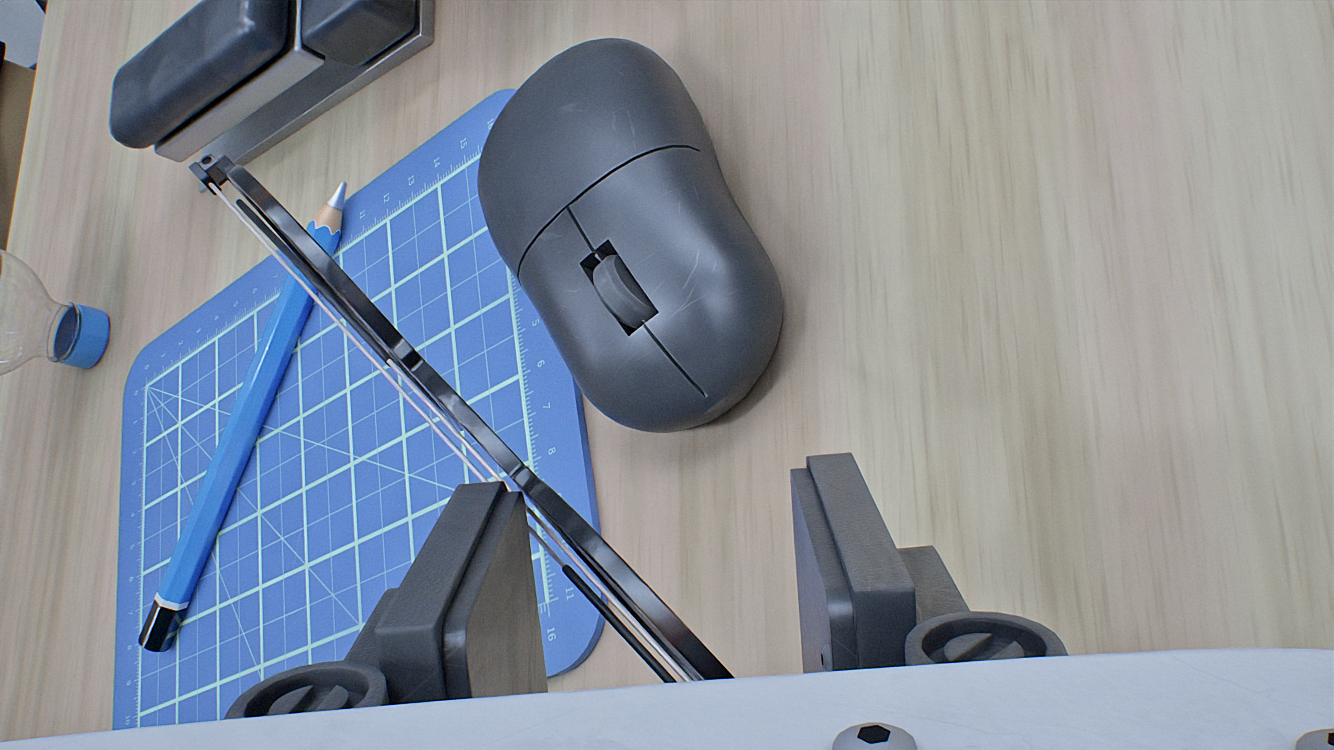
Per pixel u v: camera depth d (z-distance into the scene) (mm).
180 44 404
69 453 496
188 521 395
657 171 262
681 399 258
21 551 505
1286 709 52
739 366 255
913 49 263
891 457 244
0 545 520
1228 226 210
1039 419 225
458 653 98
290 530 373
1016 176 240
